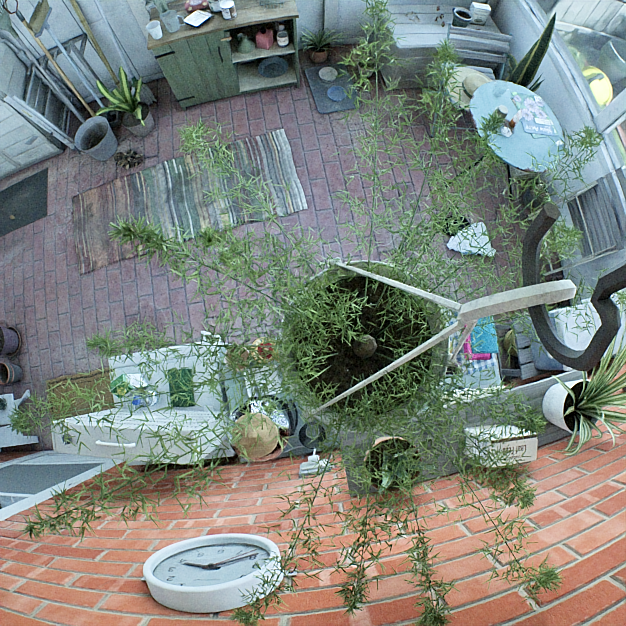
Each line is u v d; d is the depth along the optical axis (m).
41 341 2.508
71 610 0.461
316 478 1.223
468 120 2.642
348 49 2.713
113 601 0.515
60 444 1.122
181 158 2.616
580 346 1.718
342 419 0.487
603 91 1.611
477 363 1.617
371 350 0.527
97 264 2.547
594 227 1.953
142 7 1.883
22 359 2.495
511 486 0.789
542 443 0.989
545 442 0.989
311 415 0.473
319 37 2.496
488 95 1.907
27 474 1.630
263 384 0.439
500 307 0.112
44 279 2.554
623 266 0.068
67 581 0.568
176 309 2.521
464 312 0.127
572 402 0.889
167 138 2.644
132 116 2.475
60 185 2.624
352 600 0.352
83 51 1.944
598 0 1.991
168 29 1.842
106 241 2.566
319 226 2.564
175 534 0.856
